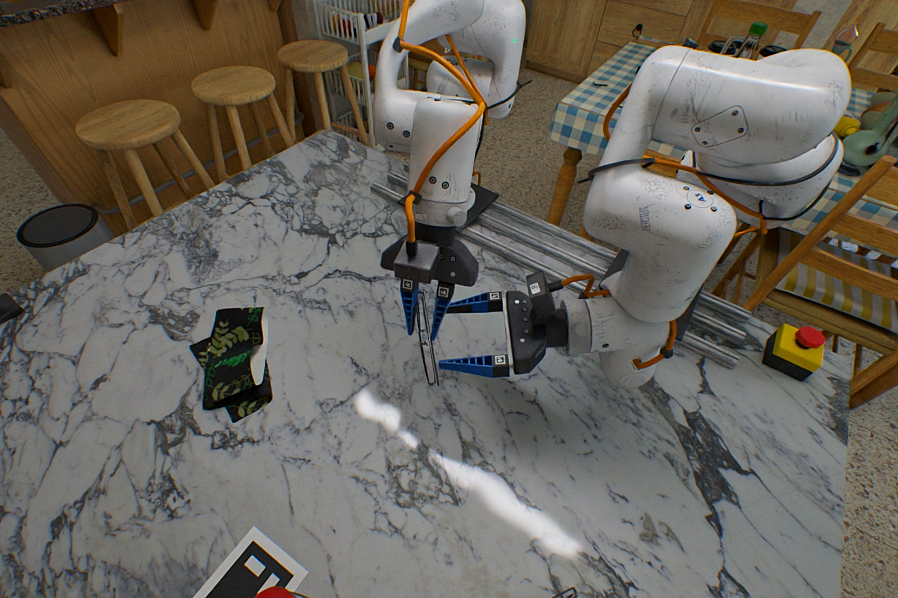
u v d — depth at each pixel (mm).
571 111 1387
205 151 2065
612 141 426
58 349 735
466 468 638
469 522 590
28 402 670
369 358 755
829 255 1101
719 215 395
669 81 392
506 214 1035
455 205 491
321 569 545
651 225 413
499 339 797
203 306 812
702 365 782
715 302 861
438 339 790
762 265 1368
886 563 1227
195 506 585
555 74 3383
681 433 692
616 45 2998
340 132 2453
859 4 2598
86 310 792
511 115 2925
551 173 2476
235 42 1954
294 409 685
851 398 1529
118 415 663
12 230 1938
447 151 458
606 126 540
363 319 811
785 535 600
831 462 673
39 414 658
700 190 411
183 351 745
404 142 527
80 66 1535
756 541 593
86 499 584
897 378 1384
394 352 766
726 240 402
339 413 684
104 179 1758
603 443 674
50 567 531
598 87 1483
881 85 1671
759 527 605
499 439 670
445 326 810
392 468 632
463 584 542
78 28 1486
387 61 498
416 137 466
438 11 497
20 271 1780
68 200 1813
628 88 482
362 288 863
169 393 692
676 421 706
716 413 719
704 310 871
